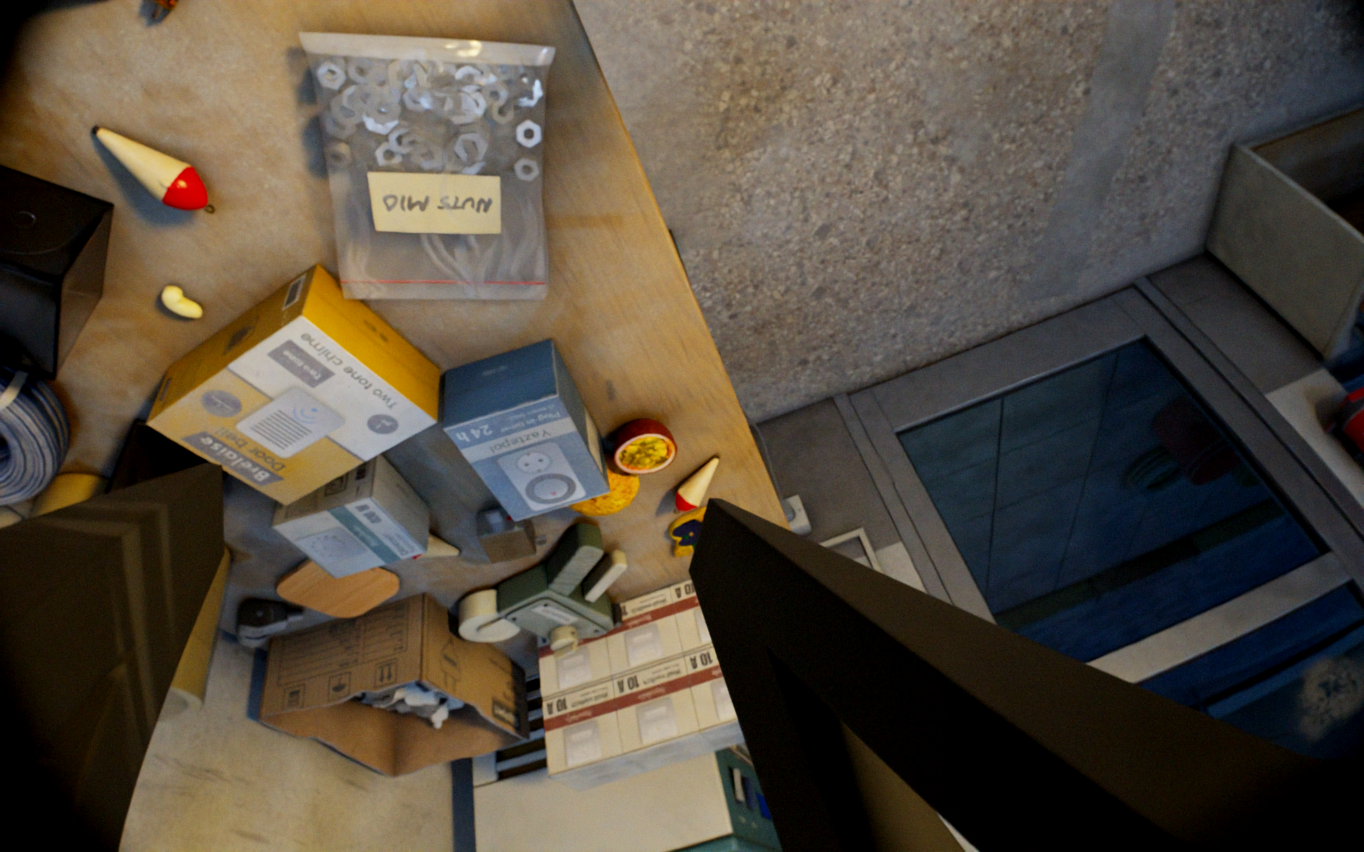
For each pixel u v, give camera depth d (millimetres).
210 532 59
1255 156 1487
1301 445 1401
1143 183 1573
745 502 733
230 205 381
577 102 390
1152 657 1264
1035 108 1361
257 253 407
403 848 848
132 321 416
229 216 386
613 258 473
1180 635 1270
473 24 347
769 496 735
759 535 69
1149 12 1247
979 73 1279
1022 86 1318
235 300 426
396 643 687
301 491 489
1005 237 1603
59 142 326
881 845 54
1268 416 1468
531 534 655
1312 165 1596
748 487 714
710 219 1386
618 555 716
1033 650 52
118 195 357
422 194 383
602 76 384
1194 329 1671
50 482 448
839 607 57
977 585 1478
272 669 696
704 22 1107
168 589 51
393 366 453
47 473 434
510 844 866
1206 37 1310
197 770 610
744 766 1024
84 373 433
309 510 521
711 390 593
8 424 396
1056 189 1530
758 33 1139
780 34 1148
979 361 1829
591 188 431
